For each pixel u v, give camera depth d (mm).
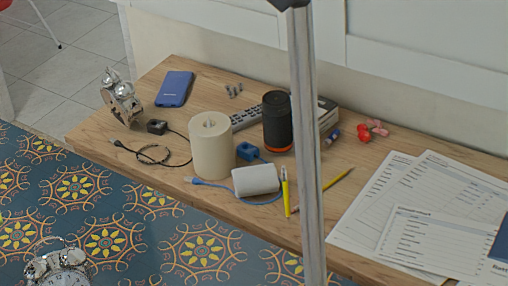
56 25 4151
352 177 1633
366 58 1454
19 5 4429
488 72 1295
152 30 2208
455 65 1332
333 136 1730
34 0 4445
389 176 1610
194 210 1572
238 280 1404
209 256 1464
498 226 1440
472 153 1623
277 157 1728
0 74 3376
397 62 1411
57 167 1769
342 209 1564
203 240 1500
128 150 1849
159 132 1866
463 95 1349
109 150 1862
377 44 1422
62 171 1754
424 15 1336
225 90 1973
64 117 3440
